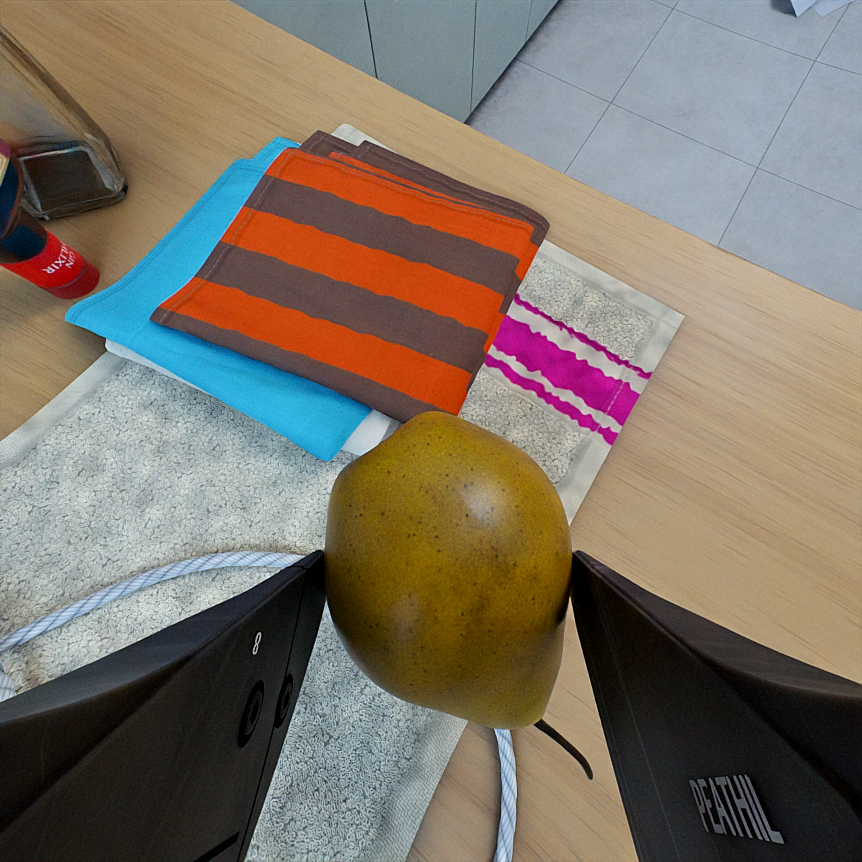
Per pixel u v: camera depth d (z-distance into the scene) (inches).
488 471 4.76
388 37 34.85
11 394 8.71
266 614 3.78
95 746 2.27
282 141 10.70
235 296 8.77
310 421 7.89
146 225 10.00
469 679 4.40
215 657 3.08
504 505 4.60
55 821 2.20
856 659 7.83
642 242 10.36
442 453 4.77
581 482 8.38
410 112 11.36
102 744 2.30
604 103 60.39
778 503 8.56
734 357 9.50
